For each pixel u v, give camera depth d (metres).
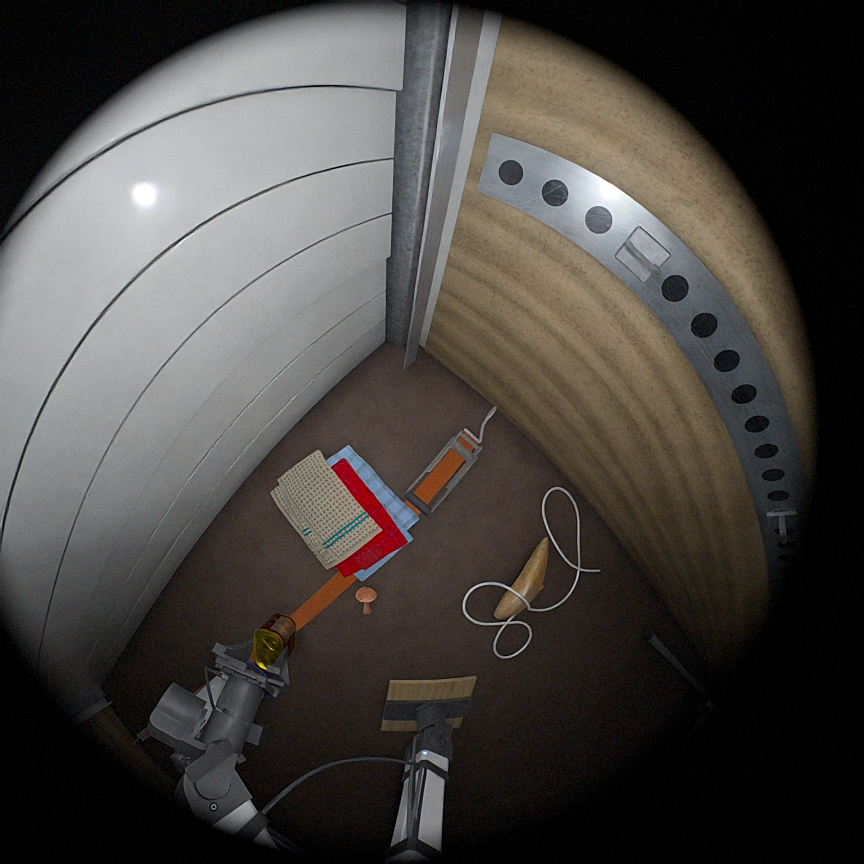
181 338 0.137
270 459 0.423
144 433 0.148
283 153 0.077
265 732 0.114
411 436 0.442
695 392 0.099
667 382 0.128
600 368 0.205
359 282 0.289
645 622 0.261
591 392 0.241
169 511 0.242
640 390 0.168
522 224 0.151
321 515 0.365
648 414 0.172
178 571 0.332
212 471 0.298
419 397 0.465
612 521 0.352
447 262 0.267
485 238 0.196
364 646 0.316
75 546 0.085
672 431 0.146
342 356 0.409
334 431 0.442
